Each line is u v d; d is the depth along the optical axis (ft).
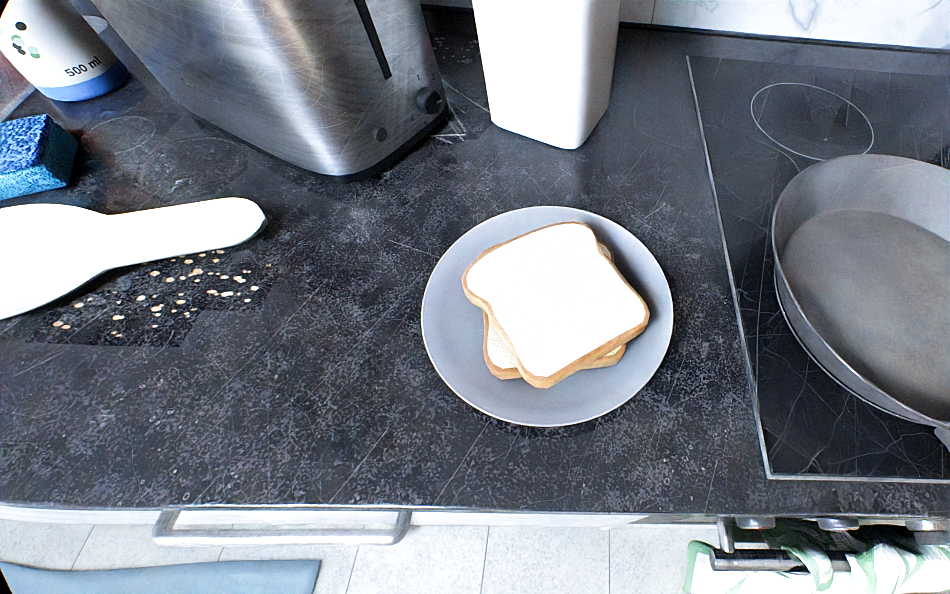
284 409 0.912
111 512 1.885
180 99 1.272
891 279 1.194
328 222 1.188
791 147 1.502
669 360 1.044
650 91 1.645
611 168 1.393
